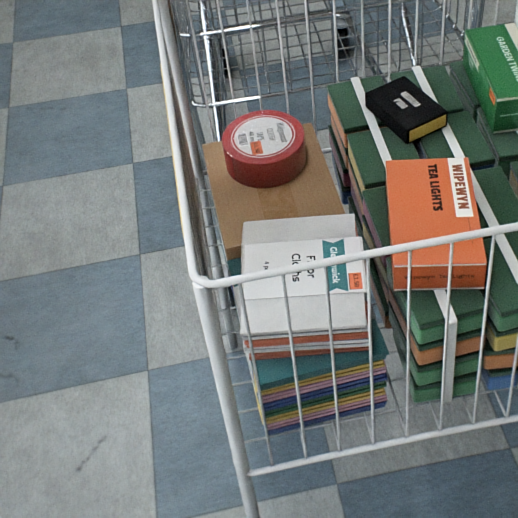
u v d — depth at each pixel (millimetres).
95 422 1621
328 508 1474
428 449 1535
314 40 2441
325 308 977
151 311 1793
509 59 1193
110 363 1710
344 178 1280
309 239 1053
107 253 1917
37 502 1523
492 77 1168
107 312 1800
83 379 1689
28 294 1851
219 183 1262
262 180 1237
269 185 1244
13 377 1706
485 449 1529
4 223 2007
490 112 1172
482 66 1186
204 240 1277
